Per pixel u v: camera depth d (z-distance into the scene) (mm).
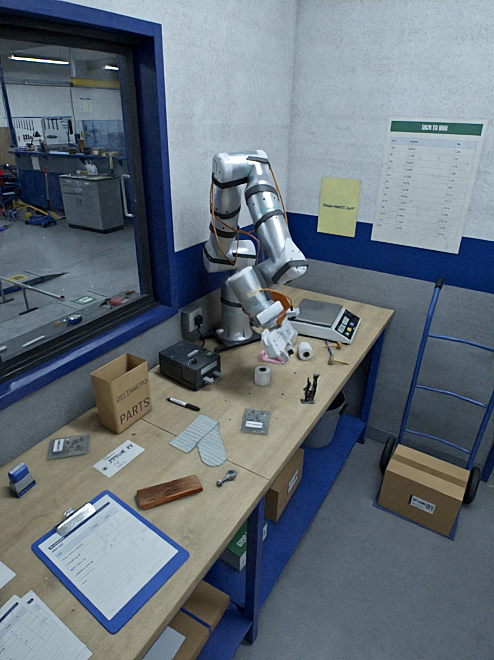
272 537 1816
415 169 1911
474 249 1911
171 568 930
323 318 1925
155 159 1438
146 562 940
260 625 1643
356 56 1860
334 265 2319
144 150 1449
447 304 2072
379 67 1829
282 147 2133
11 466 1199
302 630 1627
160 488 1112
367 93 1897
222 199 1479
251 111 1819
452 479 1989
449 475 2011
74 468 1198
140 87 1356
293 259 1335
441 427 2345
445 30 1649
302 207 2287
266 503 1863
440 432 2360
